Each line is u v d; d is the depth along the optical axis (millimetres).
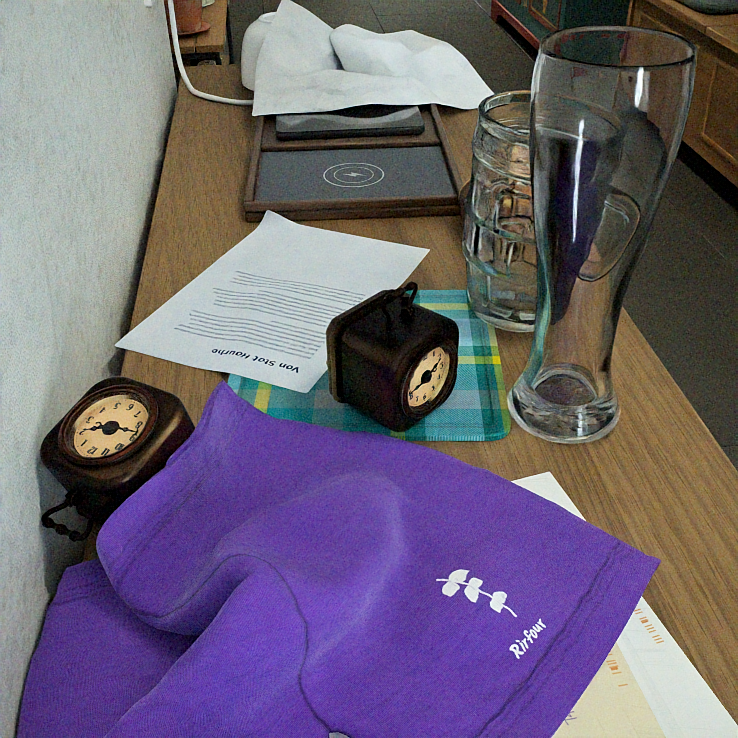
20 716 345
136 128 775
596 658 357
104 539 381
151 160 850
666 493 446
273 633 320
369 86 891
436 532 417
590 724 337
